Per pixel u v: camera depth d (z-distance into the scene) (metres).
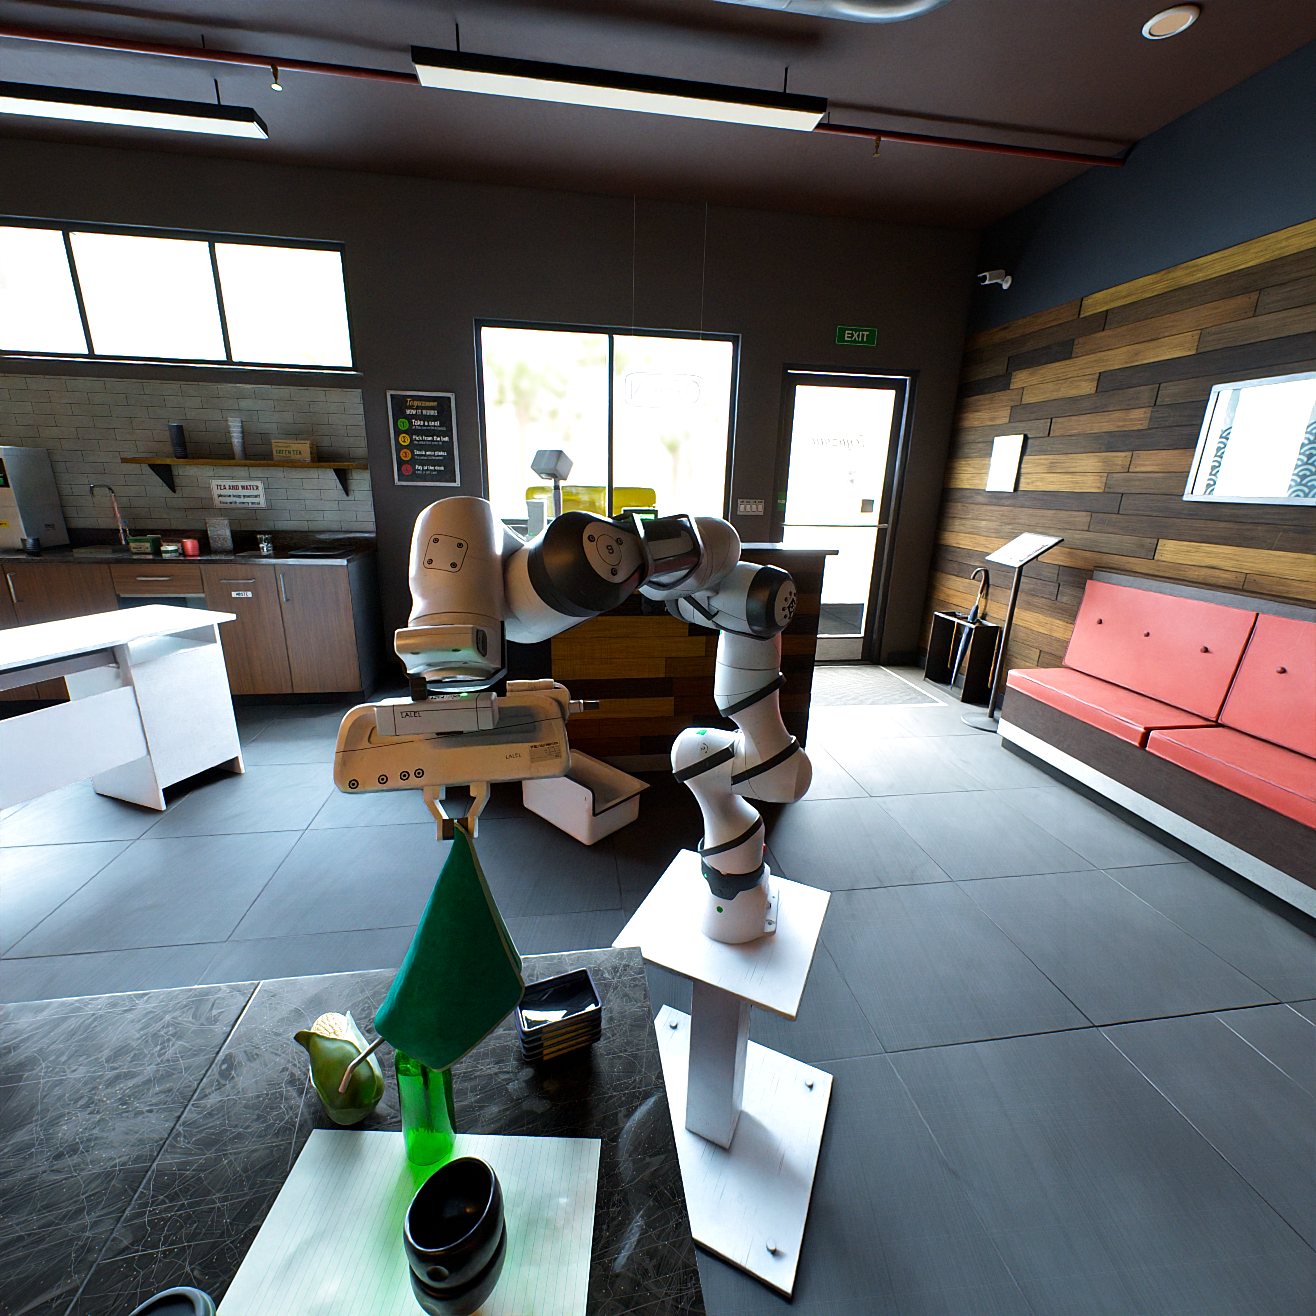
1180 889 2.159
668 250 3.711
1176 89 2.510
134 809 2.494
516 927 1.897
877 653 4.748
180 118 2.593
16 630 2.272
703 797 1.074
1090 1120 1.360
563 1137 0.615
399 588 4.044
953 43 2.281
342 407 3.684
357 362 3.634
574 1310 0.487
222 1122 0.621
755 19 2.187
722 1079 1.226
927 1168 1.257
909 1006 1.646
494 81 2.297
